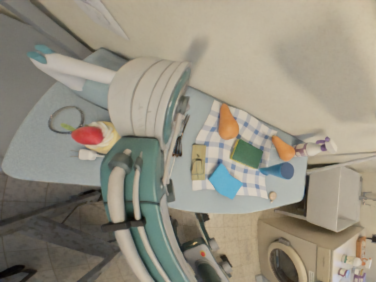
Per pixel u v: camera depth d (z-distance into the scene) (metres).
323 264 0.774
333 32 0.145
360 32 0.143
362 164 1.152
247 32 0.102
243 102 0.318
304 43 0.164
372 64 0.210
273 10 0.075
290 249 0.885
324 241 0.910
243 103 0.323
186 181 0.190
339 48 0.178
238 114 0.343
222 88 0.231
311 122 0.467
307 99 0.333
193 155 0.209
